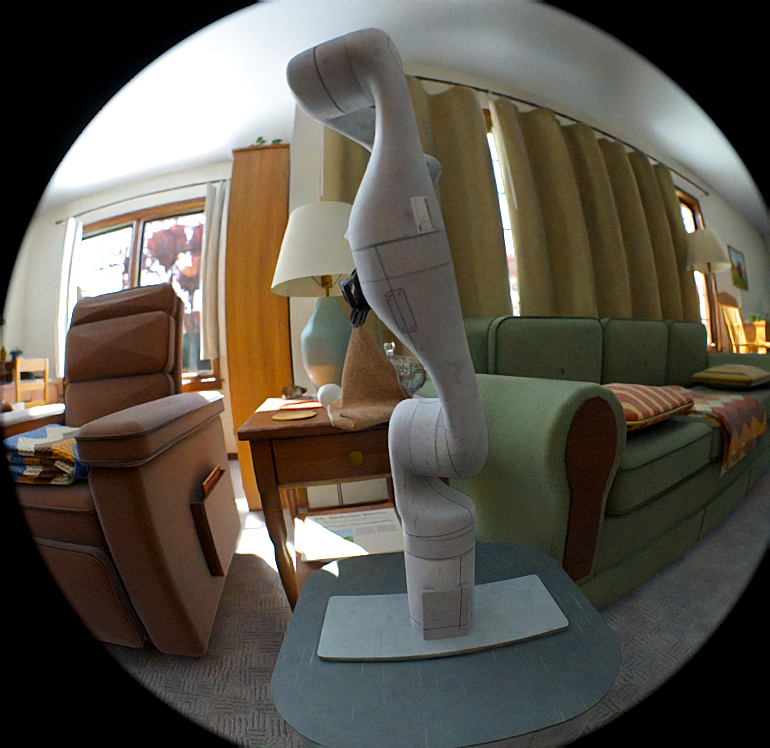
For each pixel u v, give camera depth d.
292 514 1.150
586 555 0.631
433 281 0.305
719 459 0.830
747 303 2.607
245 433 0.614
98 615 0.409
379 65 0.219
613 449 0.628
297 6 0.892
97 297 0.969
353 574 0.589
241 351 1.512
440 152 1.530
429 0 0.937
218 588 0.757
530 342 1.151
